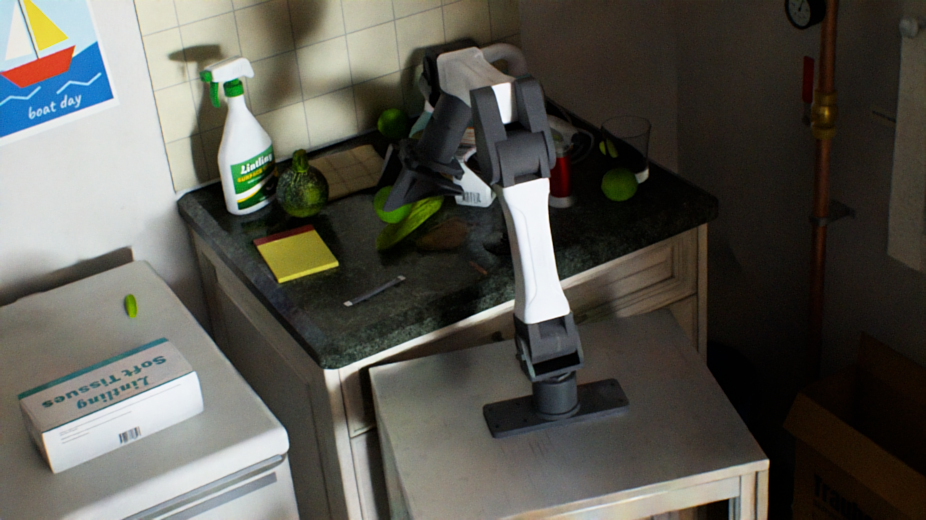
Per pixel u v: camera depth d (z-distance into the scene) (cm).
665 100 304.7
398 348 219.1
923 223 227.2
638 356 212.4
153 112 246.3
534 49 281.8
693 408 200.6
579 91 291.9
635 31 292.9
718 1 282.3
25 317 235.0
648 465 190.9
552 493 187.9
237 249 236.5
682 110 305.6
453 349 224.8
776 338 302.8
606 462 192.2
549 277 193.9
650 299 242.9
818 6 239.9
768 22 271.0
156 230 255.9
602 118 297.9
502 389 208.4
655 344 214.6
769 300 300.5
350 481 225.1
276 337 234.9
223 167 241.3
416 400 208.0
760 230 295.1
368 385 220.5
